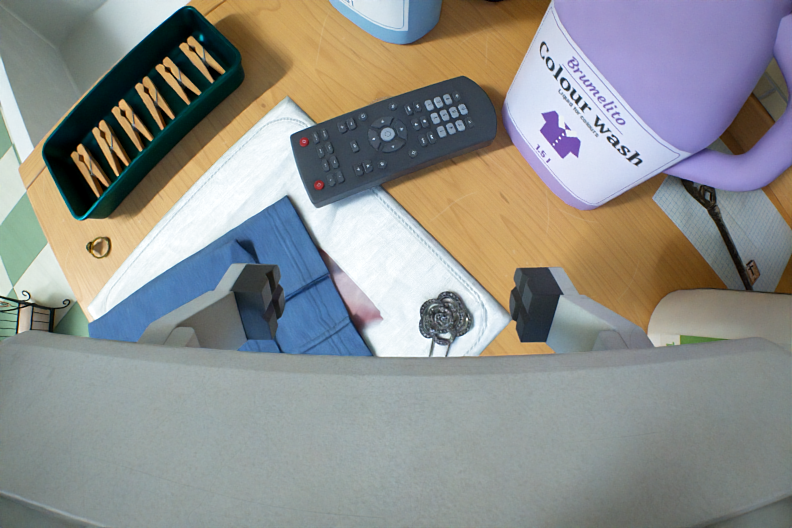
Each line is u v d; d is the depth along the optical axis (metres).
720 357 0.067
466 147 0.288
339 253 0.299
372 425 0.056
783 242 0.313
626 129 0.188
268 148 0.308
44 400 0.051
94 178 0.293
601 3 0.153
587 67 0.182
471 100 0.292
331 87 0.318
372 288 0.296
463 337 0.293
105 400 0.054
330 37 0.325
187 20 0.303
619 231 0.308
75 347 0.064
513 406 0.059
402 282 0.297
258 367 0.065
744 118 0.299
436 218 0.305
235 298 0.100
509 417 0.057
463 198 0.308
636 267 0.304
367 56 0.323
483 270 0.301
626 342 0.083
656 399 0.059
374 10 0.283
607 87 0.180
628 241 0.307
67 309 1.149
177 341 0.079
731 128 0.320
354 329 0.284
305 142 0.282
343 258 0.298
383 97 0.317
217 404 0.057
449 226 0.304
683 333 0.249
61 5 0.540
